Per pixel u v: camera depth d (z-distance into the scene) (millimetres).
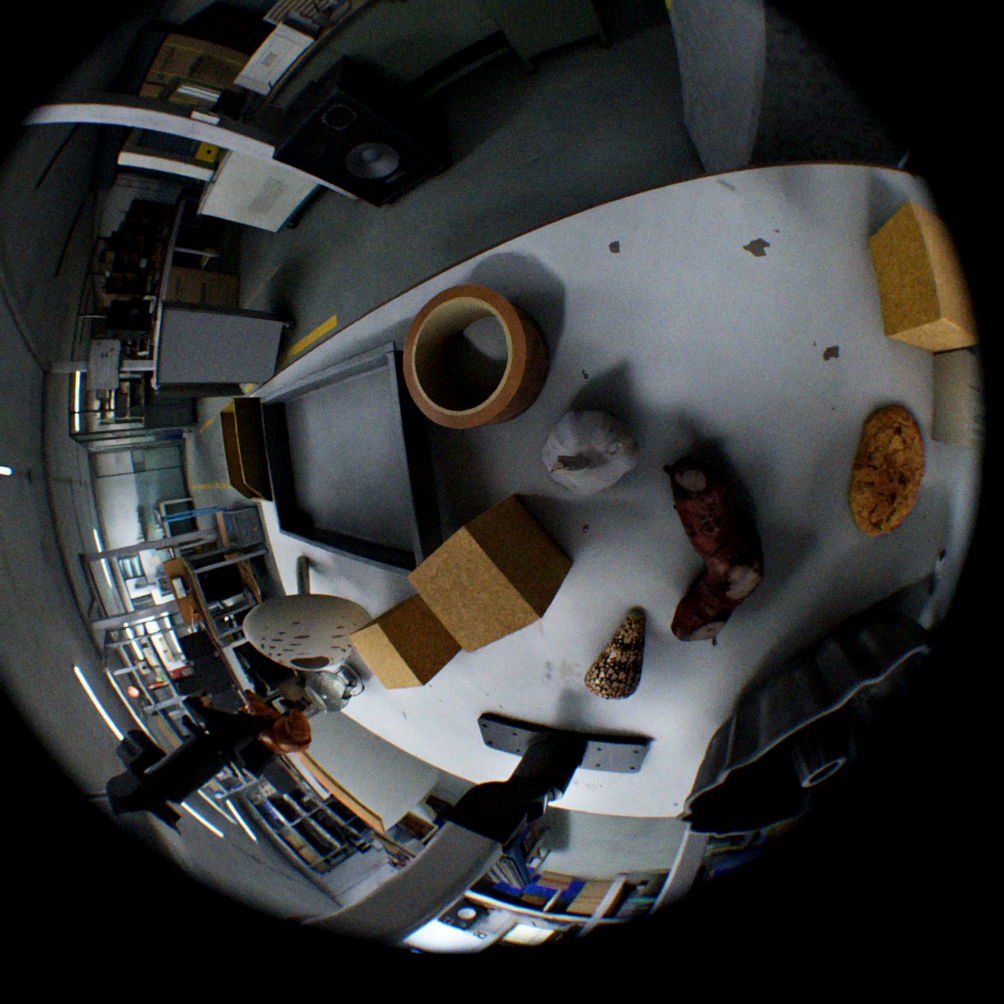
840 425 104
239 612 2759
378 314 319
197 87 779
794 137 180
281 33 422
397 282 1316
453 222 1133
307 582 411
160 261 2522
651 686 178
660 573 183
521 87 877
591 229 195
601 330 200
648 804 145
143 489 4428
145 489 4467
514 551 193
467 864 73
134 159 648
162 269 2481
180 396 1407
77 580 1499
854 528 91
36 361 1110
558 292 215
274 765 1639
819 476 115
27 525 729
